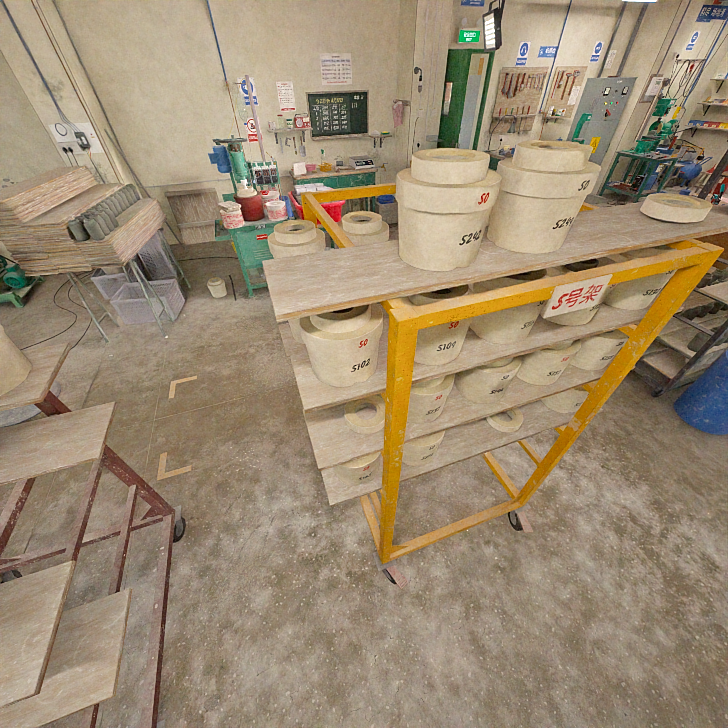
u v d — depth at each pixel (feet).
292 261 2.133
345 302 1.749
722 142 19.591
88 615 2.675
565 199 1.895
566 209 1.945
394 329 1.761
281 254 3.202
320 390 2.351
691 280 2.413
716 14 16.979
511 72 15.443
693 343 6.663
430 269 1.984
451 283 1.912
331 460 2.819
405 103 13.842
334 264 2.087
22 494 2.709
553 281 1.979
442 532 4.920
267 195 10.817
